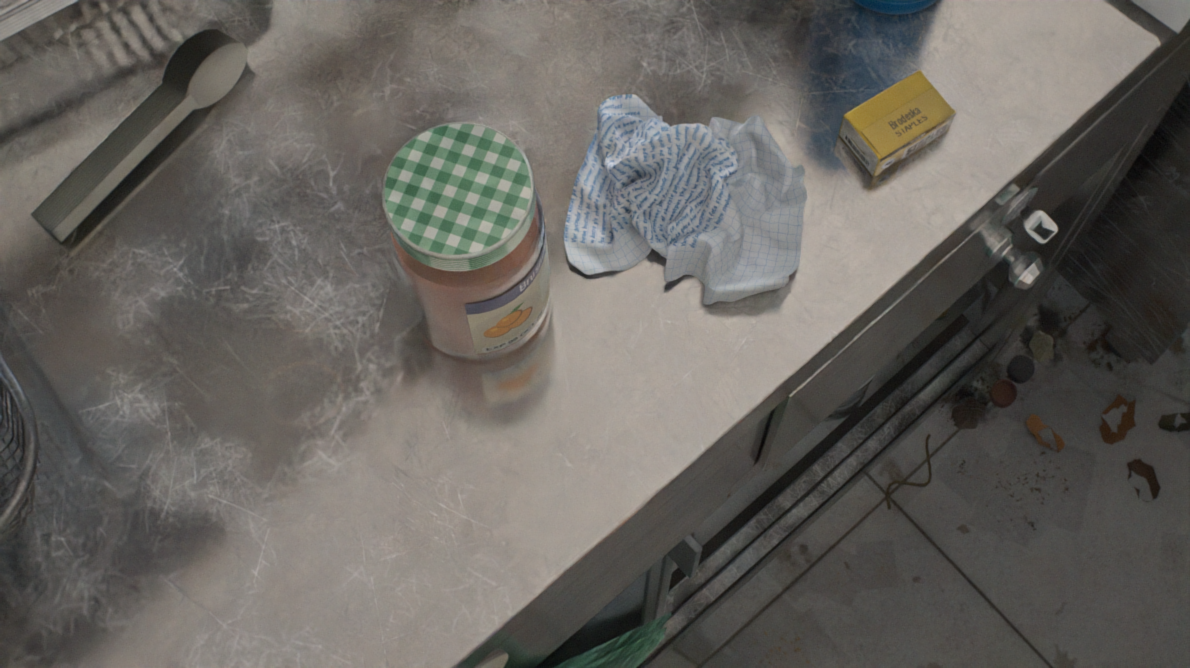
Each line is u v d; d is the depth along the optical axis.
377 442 0.763
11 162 0.823
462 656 0.725
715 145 0.777
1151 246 1.416
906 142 0.796
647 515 0.777
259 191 0.814
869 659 1.553
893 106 0.805
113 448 0.762
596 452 0.761
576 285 0.793
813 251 0.799
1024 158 0.819
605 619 1.090
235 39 0.830
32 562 0.740
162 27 0.853
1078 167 0.980
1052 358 1.666
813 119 0.827
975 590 1.578
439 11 0.854
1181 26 0.841
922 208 0.808
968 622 1.565
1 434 0.765
